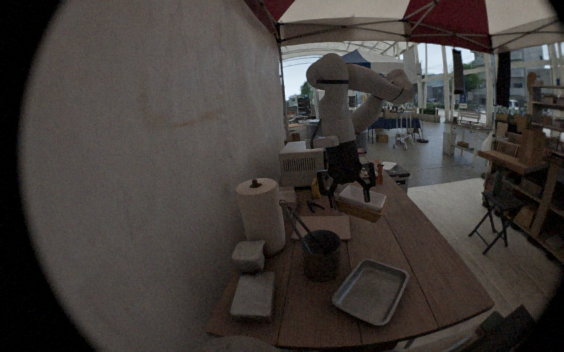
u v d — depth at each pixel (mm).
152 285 306
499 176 1036
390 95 527
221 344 115
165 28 386
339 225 710
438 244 523
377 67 4627
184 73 499
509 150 1079
